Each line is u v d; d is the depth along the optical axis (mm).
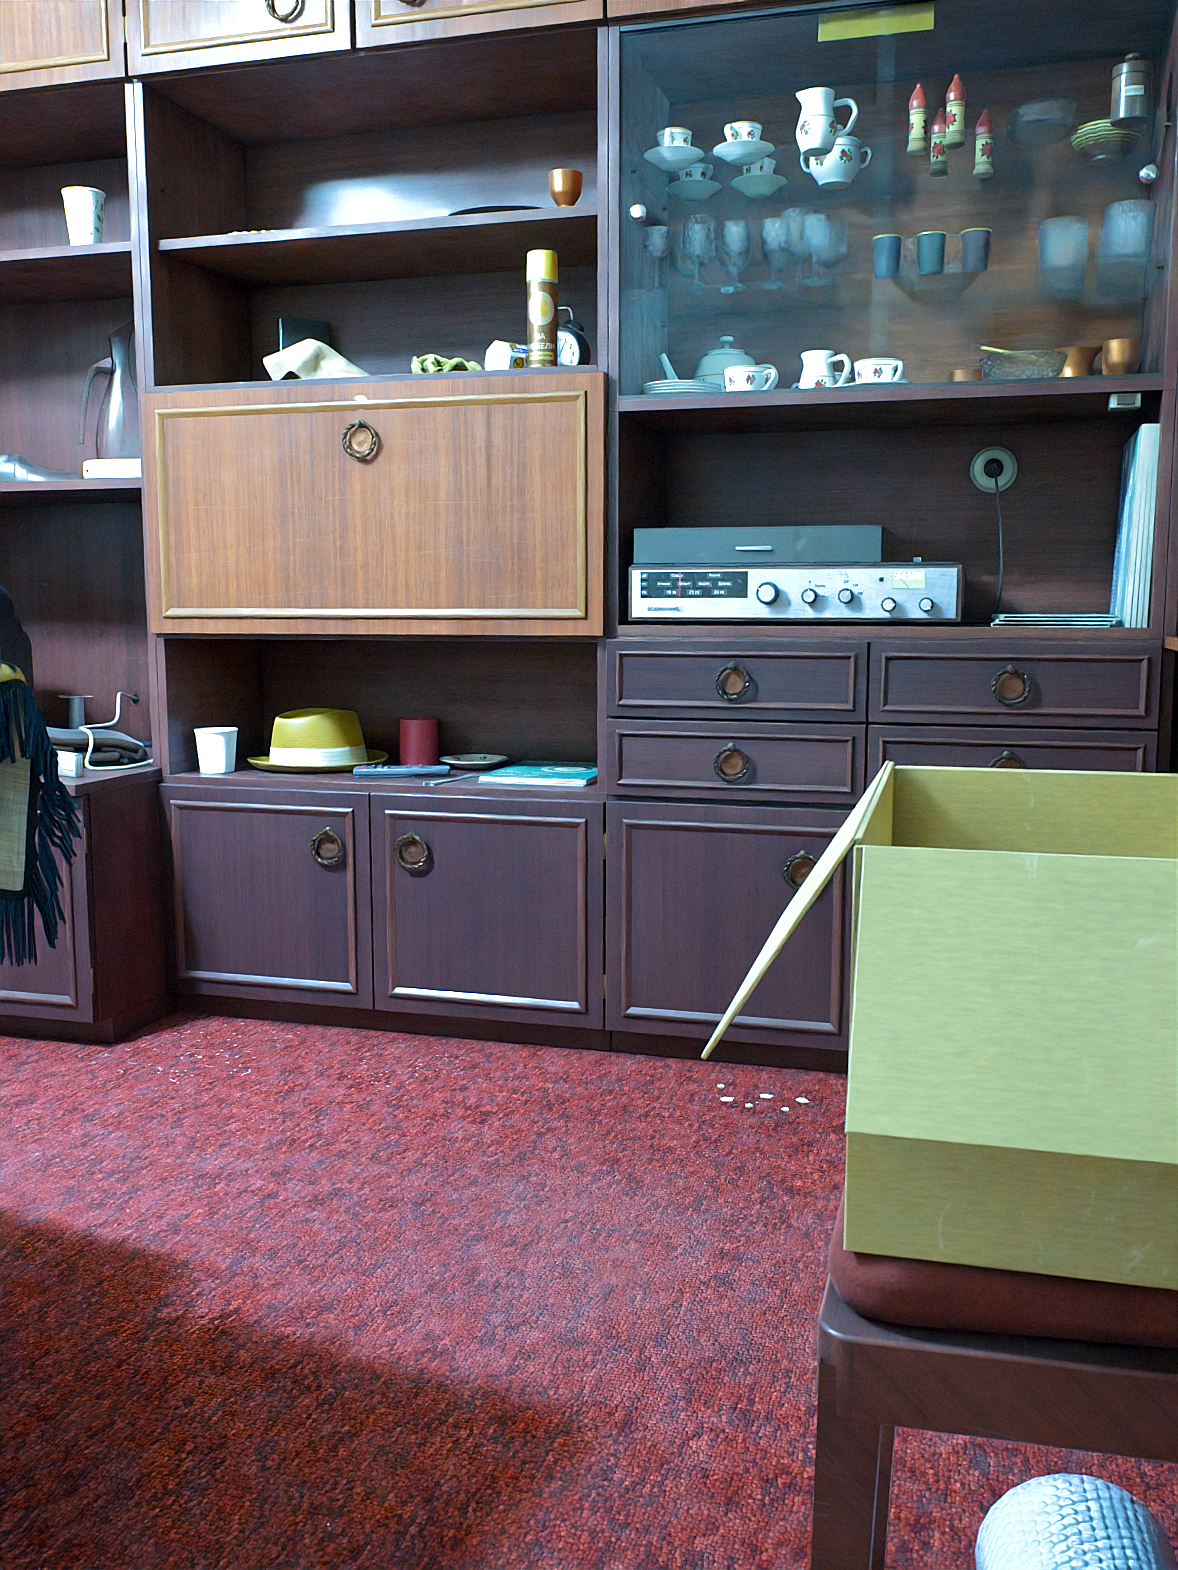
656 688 2370
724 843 2371
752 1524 1228
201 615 2589
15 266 2702
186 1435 1359
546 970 2492
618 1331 1553
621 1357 1499
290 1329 1557
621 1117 2197
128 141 2538
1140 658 2144
